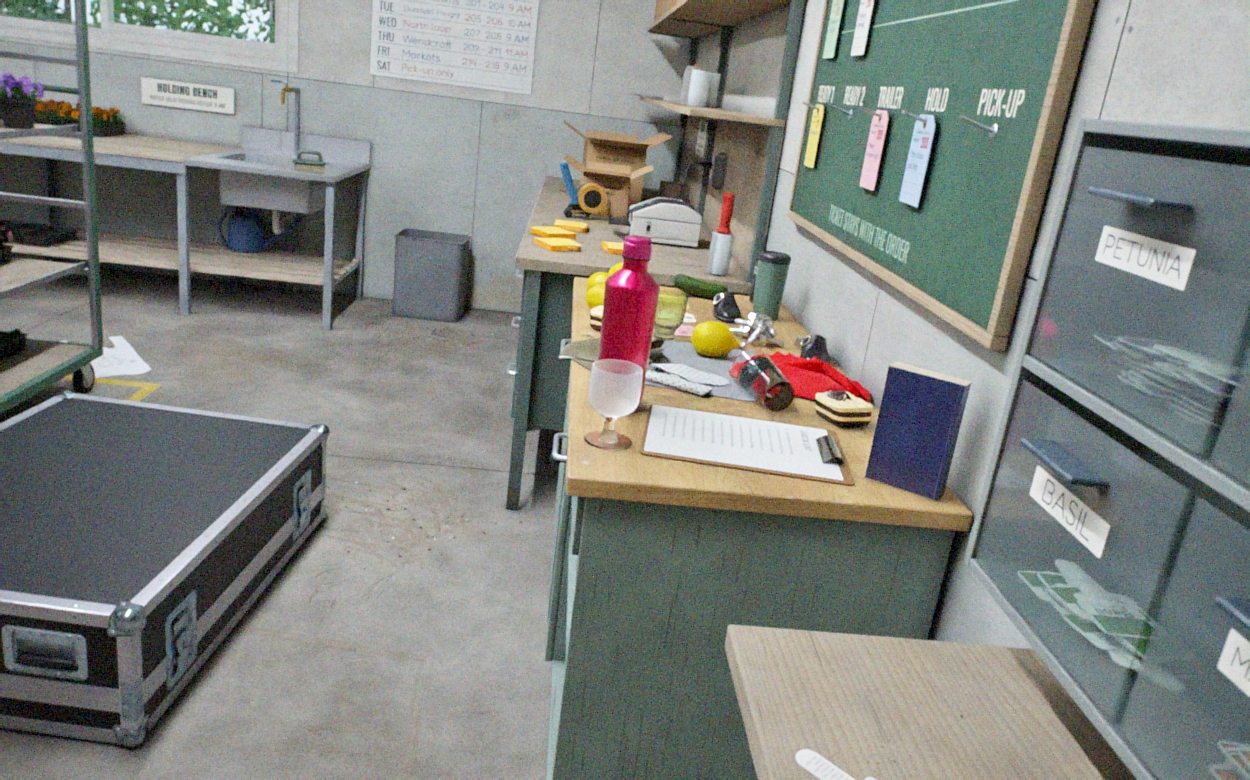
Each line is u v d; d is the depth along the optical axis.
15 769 1.733
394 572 2.561
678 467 1.305
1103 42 1.086
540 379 2.930
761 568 1.309
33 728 1.812
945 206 1.435
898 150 1.669
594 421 1.440
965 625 1.277
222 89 5.009
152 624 1.817
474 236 5.339
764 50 3.131
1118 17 1.060
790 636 0.959
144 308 4.655
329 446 3.319
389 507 2.927
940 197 1.458
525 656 2.266
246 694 2.010
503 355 4.646
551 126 5.172
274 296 5.182
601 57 5.074
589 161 4.156
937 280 1.436
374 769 1.846
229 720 1.927
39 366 3.210
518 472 2.976
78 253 4.594
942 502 1.302
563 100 5.133
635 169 4.333
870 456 1.342
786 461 1.367
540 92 5.114
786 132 2.676
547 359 2.911
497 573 2.624
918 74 1.608
